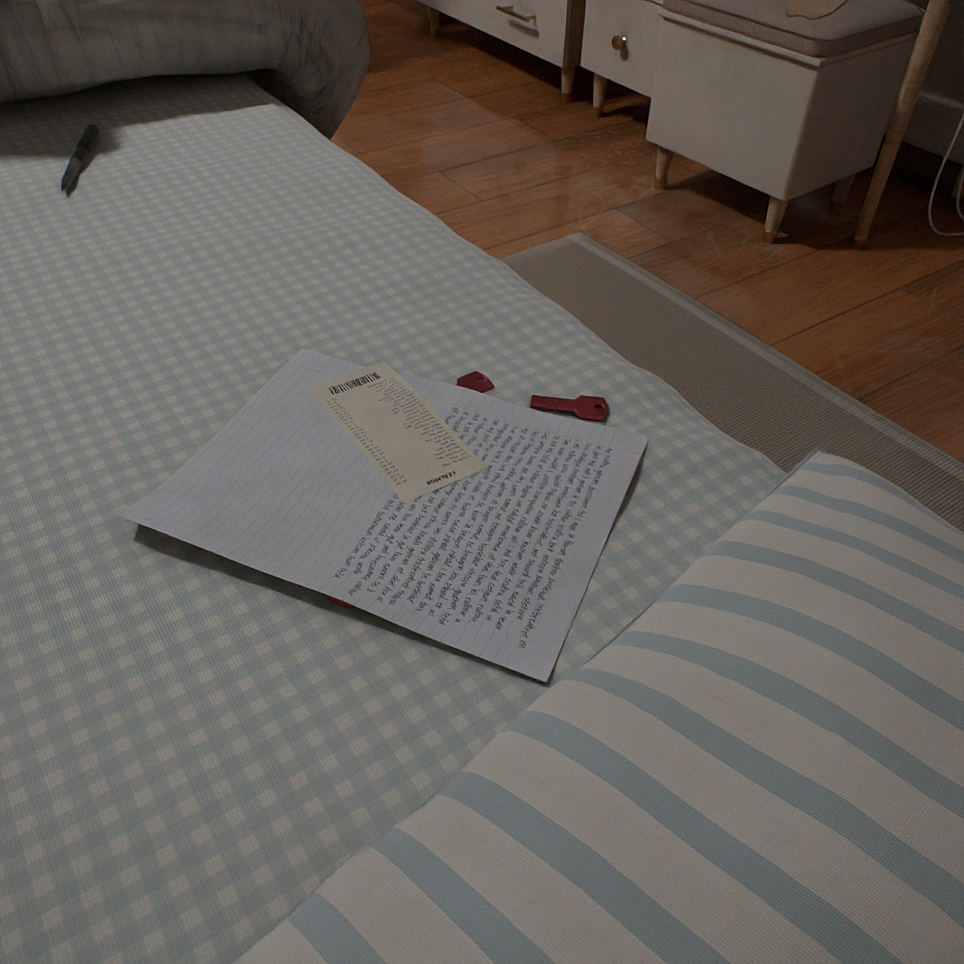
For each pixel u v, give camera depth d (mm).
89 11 966
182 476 559
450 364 662
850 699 309
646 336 1627
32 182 883
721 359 1574
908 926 244
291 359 659
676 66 1889
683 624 368
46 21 954
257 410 613
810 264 1851
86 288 735
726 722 310
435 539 520
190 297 727
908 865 258
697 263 1849
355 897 278
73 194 867
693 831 274
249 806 399
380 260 778
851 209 2046
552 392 632
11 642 466
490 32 2642
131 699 440
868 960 237
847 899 250
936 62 2008
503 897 267
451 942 254
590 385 637
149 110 1038
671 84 1919
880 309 1720
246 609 484
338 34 1114
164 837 388
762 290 1770
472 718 434
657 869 264
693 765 295
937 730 299
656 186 2112
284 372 646
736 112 1812
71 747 421
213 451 579
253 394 627
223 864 380
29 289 733
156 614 480
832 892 252
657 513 546
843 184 1969
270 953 276
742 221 1995
